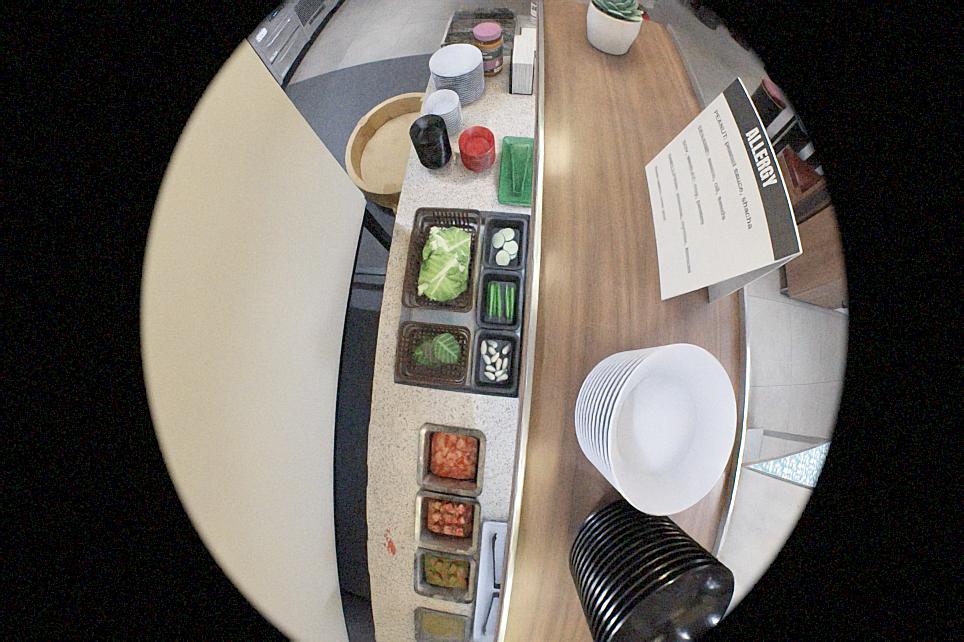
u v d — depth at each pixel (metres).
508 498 0.667
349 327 1.668
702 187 0.210
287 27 1.633
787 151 1.297
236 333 0.379
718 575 0.109
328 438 0.687
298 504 0.529
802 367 1.492
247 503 0.365
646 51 0.330
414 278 0.770
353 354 1.644
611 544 0.167
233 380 0.371
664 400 0.176
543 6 0.351
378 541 0.656
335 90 1.990
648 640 0.118
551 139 0.304
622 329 0.271
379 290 1.693
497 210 0.774
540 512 0.249
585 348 0.270
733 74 1.942
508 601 0.224
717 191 0.193
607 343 0.270
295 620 0.391
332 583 0.609
